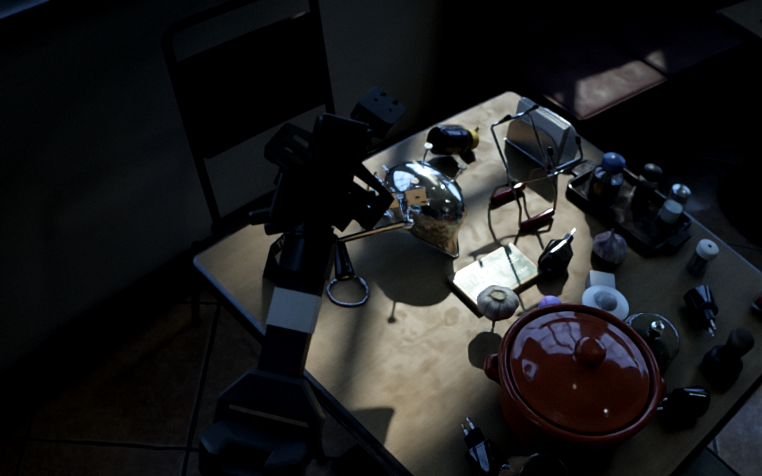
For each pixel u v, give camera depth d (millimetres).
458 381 992
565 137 1157
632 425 889
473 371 1002
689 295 1084
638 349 943
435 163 1184
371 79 1772
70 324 1615
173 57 1108
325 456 1714
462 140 1154
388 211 1042
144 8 1127
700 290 1073
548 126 1149
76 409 1678
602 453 941
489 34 1913
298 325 645
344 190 624
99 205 1422
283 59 1273
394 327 1018
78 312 1609
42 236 1355
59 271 1466
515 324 932
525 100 1154
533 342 913
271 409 651
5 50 990
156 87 1298
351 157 620
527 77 1800
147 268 1695
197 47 1293
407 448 937
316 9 1246
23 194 1236
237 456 627
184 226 1688
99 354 1752
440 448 944
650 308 1099
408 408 963
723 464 1298
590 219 1170
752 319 1123
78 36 1072
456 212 1004
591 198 1178
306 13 1239
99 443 1650
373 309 1028
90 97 1193
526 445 953
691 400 978
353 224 1097
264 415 1738
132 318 1757
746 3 1709
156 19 1166
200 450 625
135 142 1369
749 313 1128
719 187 2365
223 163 1624
